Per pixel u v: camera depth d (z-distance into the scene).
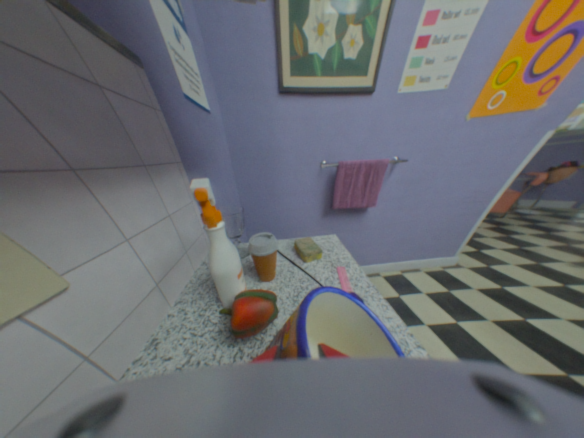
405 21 0.801
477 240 2.115
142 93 0.329
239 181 1.008
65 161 0.206
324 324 0.163
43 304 0.183
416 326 1.135
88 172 0.224
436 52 0.868
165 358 0.262
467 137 1.095
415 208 1.306
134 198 0.278
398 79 0.889
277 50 0.757
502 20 0.870
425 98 0.951
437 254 1.609
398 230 1.393
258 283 0.391
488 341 1.081
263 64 0.781
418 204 1.292
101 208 0.231
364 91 0.873
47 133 0.198
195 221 0.460
